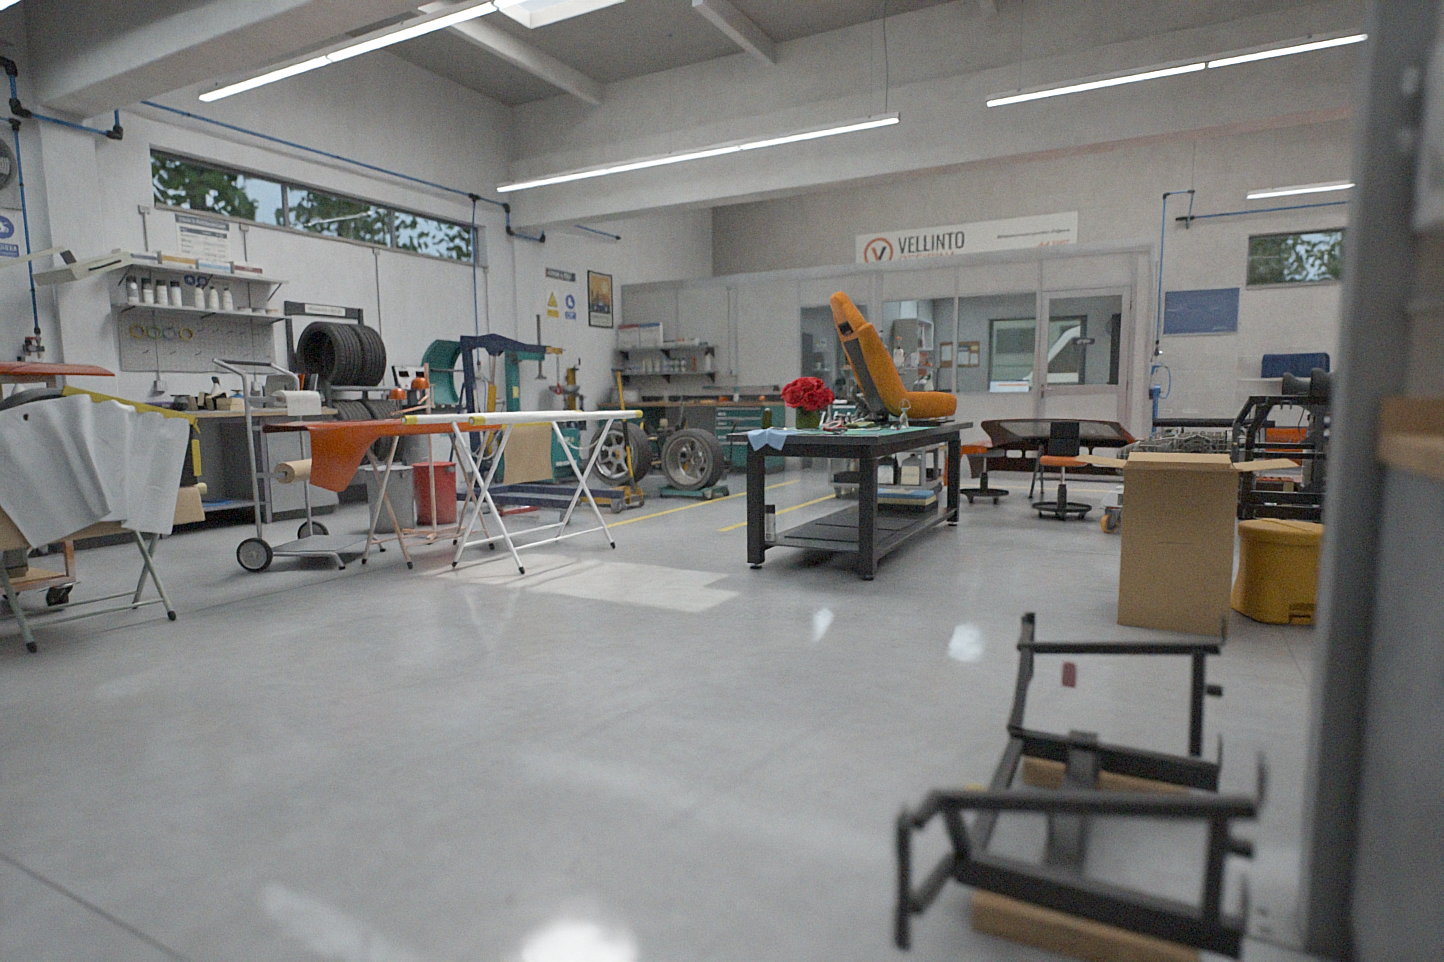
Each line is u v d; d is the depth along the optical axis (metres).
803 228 12.960
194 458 3.581
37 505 3.052
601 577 4.354
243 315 6.674
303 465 4.728
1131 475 3.299
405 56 8.051
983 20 6.928
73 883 1.631
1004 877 1.451
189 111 6.394
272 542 5.532
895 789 1.982
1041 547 5.089
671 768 2.106
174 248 6.340
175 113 6.305
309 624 3.495
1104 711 2.457
